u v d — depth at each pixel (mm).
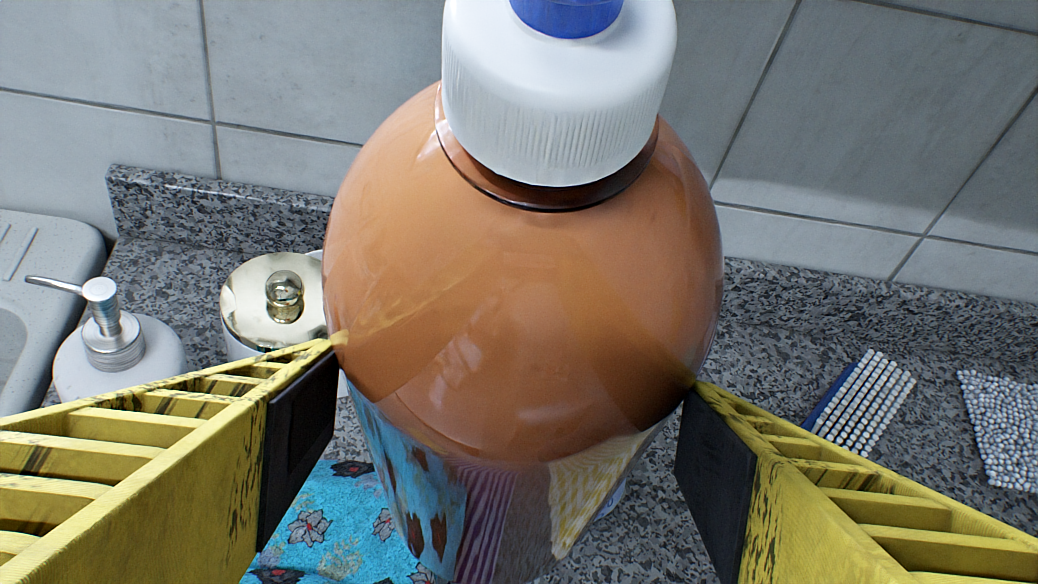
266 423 124
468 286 131
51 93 660
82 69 643
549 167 113
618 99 104
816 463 121
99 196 741
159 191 706
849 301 790
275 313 619
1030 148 678
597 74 103
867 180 707
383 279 139
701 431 155
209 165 712
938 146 679
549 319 132
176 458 92
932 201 723
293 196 720
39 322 678
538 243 128
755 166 699
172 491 90
